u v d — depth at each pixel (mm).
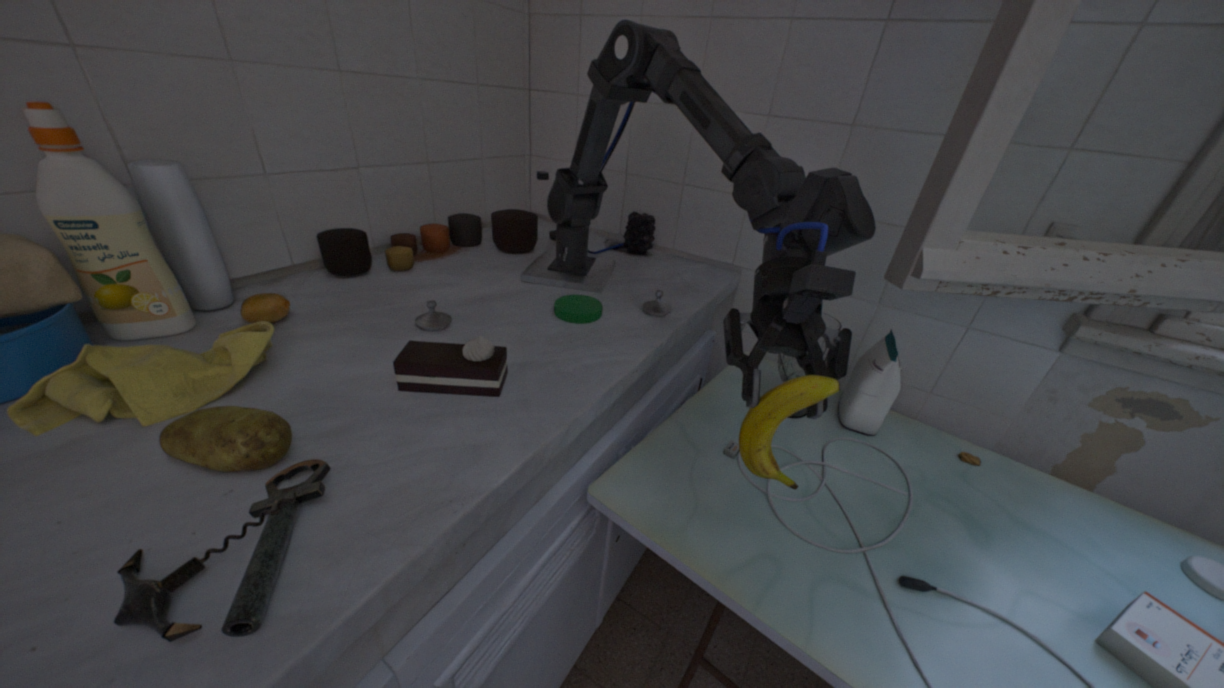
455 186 992
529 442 456
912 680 442
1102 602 538
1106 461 774
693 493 628
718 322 1069
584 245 838
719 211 954
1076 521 649
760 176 489
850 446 750
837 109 772
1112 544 618
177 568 296
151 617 271
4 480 361
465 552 471
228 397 473
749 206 509
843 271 389
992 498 674
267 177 688
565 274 840
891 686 436
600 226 1132
